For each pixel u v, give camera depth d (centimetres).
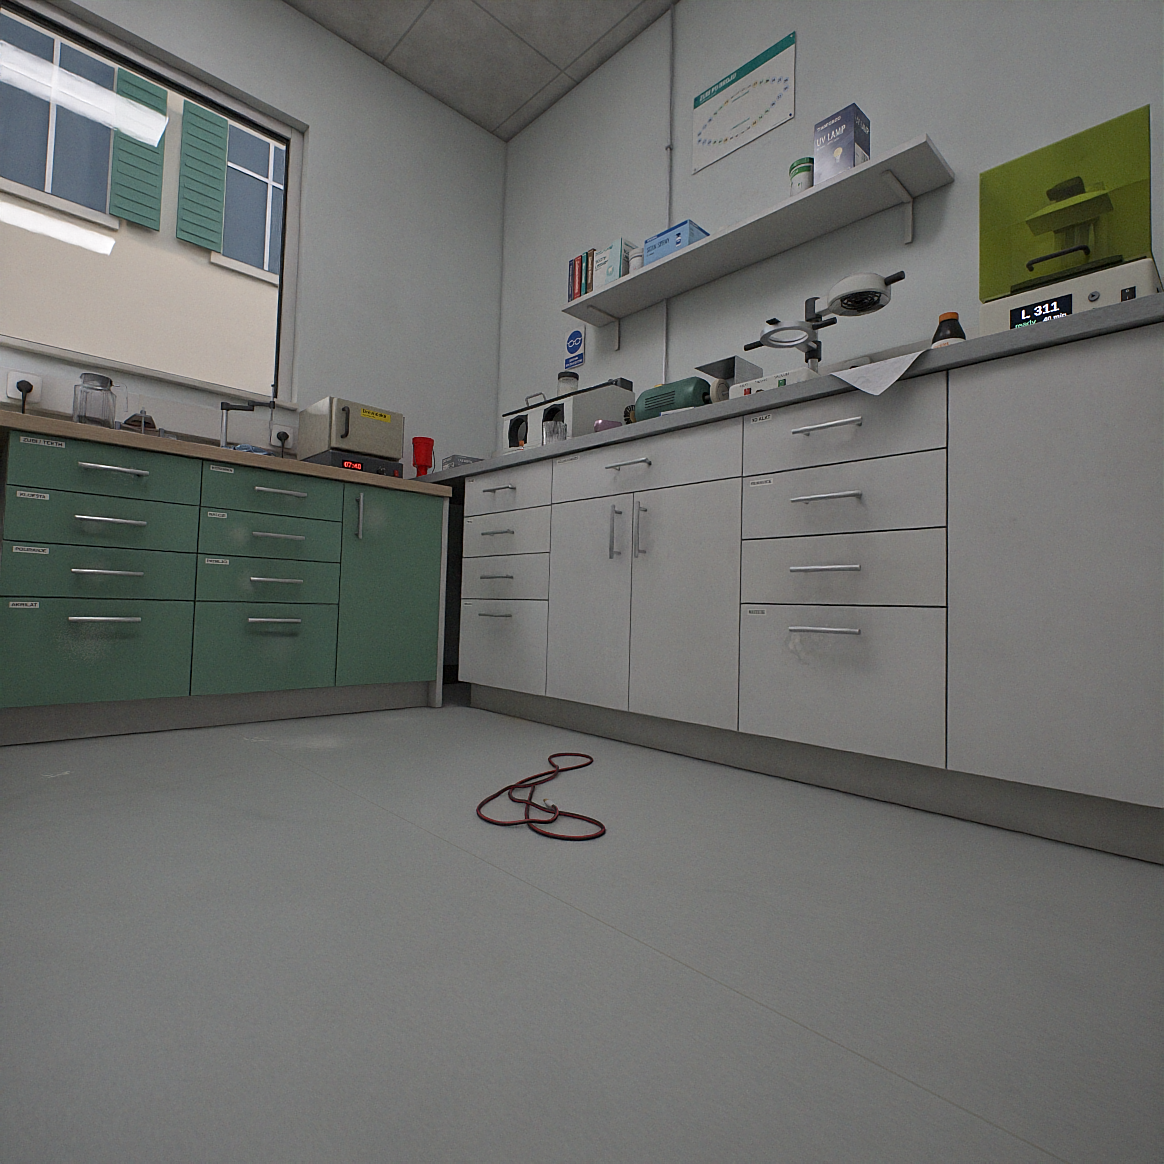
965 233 179.1
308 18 270.7
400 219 298.5
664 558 173.0
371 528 223.2
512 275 331.4
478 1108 49.8
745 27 235.4
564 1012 61.8
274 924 77.0
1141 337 104.3
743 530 155.8
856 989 67.0
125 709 179.5
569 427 224.4
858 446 136.6
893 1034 60.0
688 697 165.0
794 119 219.1
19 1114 48.0
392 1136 46.9
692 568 166.1
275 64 261.4
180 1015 59.8
